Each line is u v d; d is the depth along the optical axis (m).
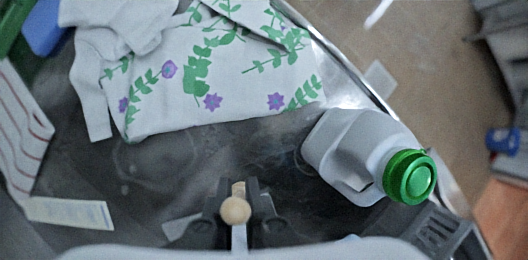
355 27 1.179
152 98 0.231
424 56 1.224
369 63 1.199
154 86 0.234
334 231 0.290
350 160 0.171
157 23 0.224
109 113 0.258
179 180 0.270
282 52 0.262
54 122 0.251
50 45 0.233
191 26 0.232
